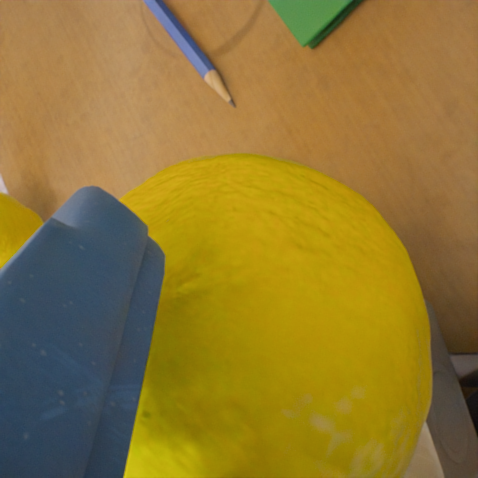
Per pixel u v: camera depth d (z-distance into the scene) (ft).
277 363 0.209
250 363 0.210
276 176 0.272
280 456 0.204
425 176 0.658
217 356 0.213
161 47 0.866
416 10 0.657
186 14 0.838
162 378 0.217
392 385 0.227
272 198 0.255
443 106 0.645
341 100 0.711
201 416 0.209
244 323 0.215
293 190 0.265
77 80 0.968
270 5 0.761
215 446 0.206
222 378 0.210
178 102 0.851
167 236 0.248
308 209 0.258
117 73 0.917
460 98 0.635
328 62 0.719
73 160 0.980
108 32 0.925
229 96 0.785
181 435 0.210
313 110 0.732
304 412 0.207
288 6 0.696
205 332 0.217
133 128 0.902
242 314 0.217
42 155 1.024
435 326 0.558
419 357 0.252
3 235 0.862
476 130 0.627
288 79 0.750
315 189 0.272
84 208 0.175
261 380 0.207
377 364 0.226
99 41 0.937
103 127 0.938
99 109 0.942
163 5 0.840
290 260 0.230
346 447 0.211
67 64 0.980
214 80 0.789
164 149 0.869
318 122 0.729
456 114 0.637
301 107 0.741
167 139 0.865
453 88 0.638
